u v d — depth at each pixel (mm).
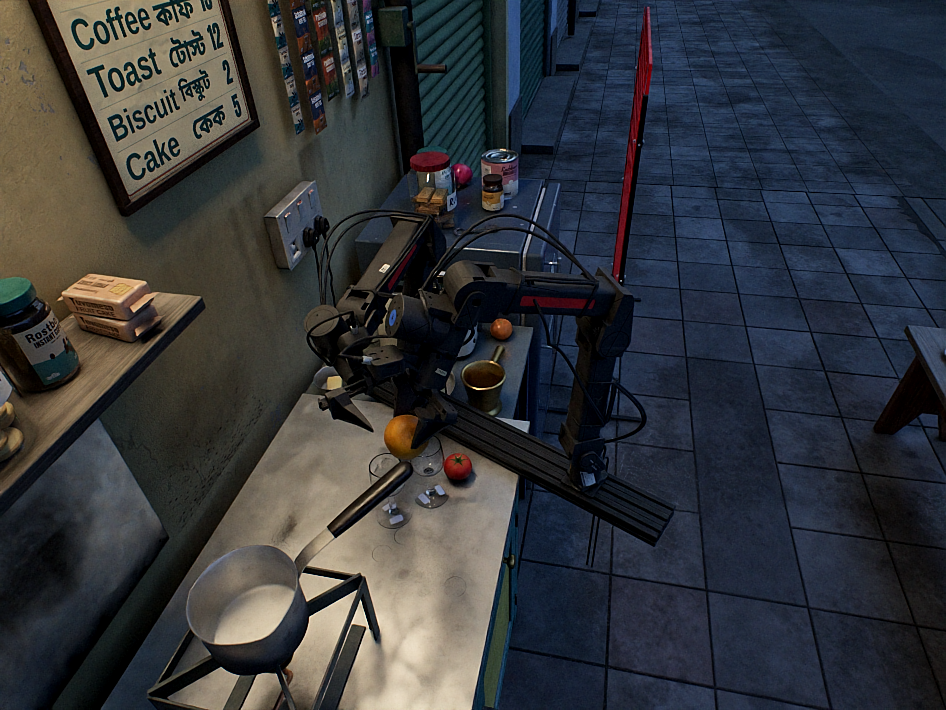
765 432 2441
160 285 1048
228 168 1201
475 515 1187
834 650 1762
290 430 1389
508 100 4212
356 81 1744
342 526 834
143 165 971
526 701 1684
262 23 1262
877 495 2182
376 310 1078
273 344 1442
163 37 984
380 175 2003
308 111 1490
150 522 1079
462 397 1544
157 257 1034
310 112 1500
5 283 697
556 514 2169
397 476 865
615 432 2473
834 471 2274
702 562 1999
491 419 1351
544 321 870
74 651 940
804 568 1970
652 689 1697
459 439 1331
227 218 1215
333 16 1508
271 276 1401
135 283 806
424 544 1140
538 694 1697
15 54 755
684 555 2020
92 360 783
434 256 1235
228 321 1254
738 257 3523
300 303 1552
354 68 1721
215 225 1179
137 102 945
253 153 1279
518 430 1321
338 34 1540
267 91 1306
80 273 884
